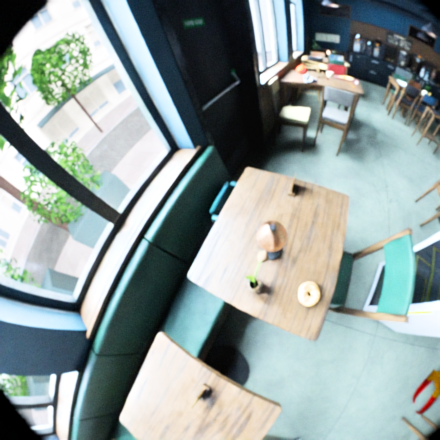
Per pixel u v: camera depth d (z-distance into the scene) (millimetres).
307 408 685
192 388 424
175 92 597
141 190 792
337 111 1508
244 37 844
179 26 519
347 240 1253
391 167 1478
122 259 622
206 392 398
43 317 304
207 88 990
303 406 703
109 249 671
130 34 298
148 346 767
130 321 633
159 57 431
